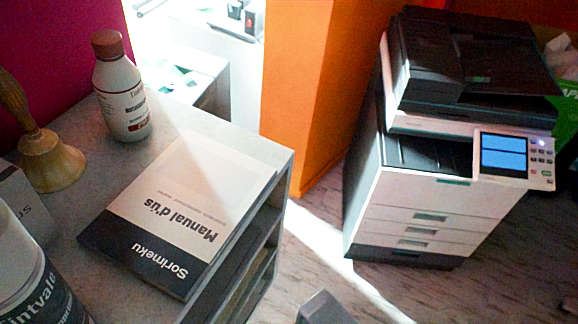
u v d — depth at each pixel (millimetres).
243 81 2248
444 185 1706
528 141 1543
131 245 462
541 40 2194
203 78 1799
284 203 679
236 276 606
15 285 263
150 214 491
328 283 2231
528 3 2993
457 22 1745
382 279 2279
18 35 494
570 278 2404
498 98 1614
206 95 1781
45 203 500
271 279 883
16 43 495
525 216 2673
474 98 1599
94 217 494
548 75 1577
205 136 600
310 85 1921
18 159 539
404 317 2150
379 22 2063
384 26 2146
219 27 2076
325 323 1597
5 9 467
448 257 2144
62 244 468
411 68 1465
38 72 539
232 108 2442
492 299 2267
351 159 2399
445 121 1561
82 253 463
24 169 503
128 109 531
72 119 595
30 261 272
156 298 438
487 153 1523
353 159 2330
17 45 498
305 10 1671
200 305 563
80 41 580
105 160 552
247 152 588
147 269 446
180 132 600
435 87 1456
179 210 499
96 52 478
